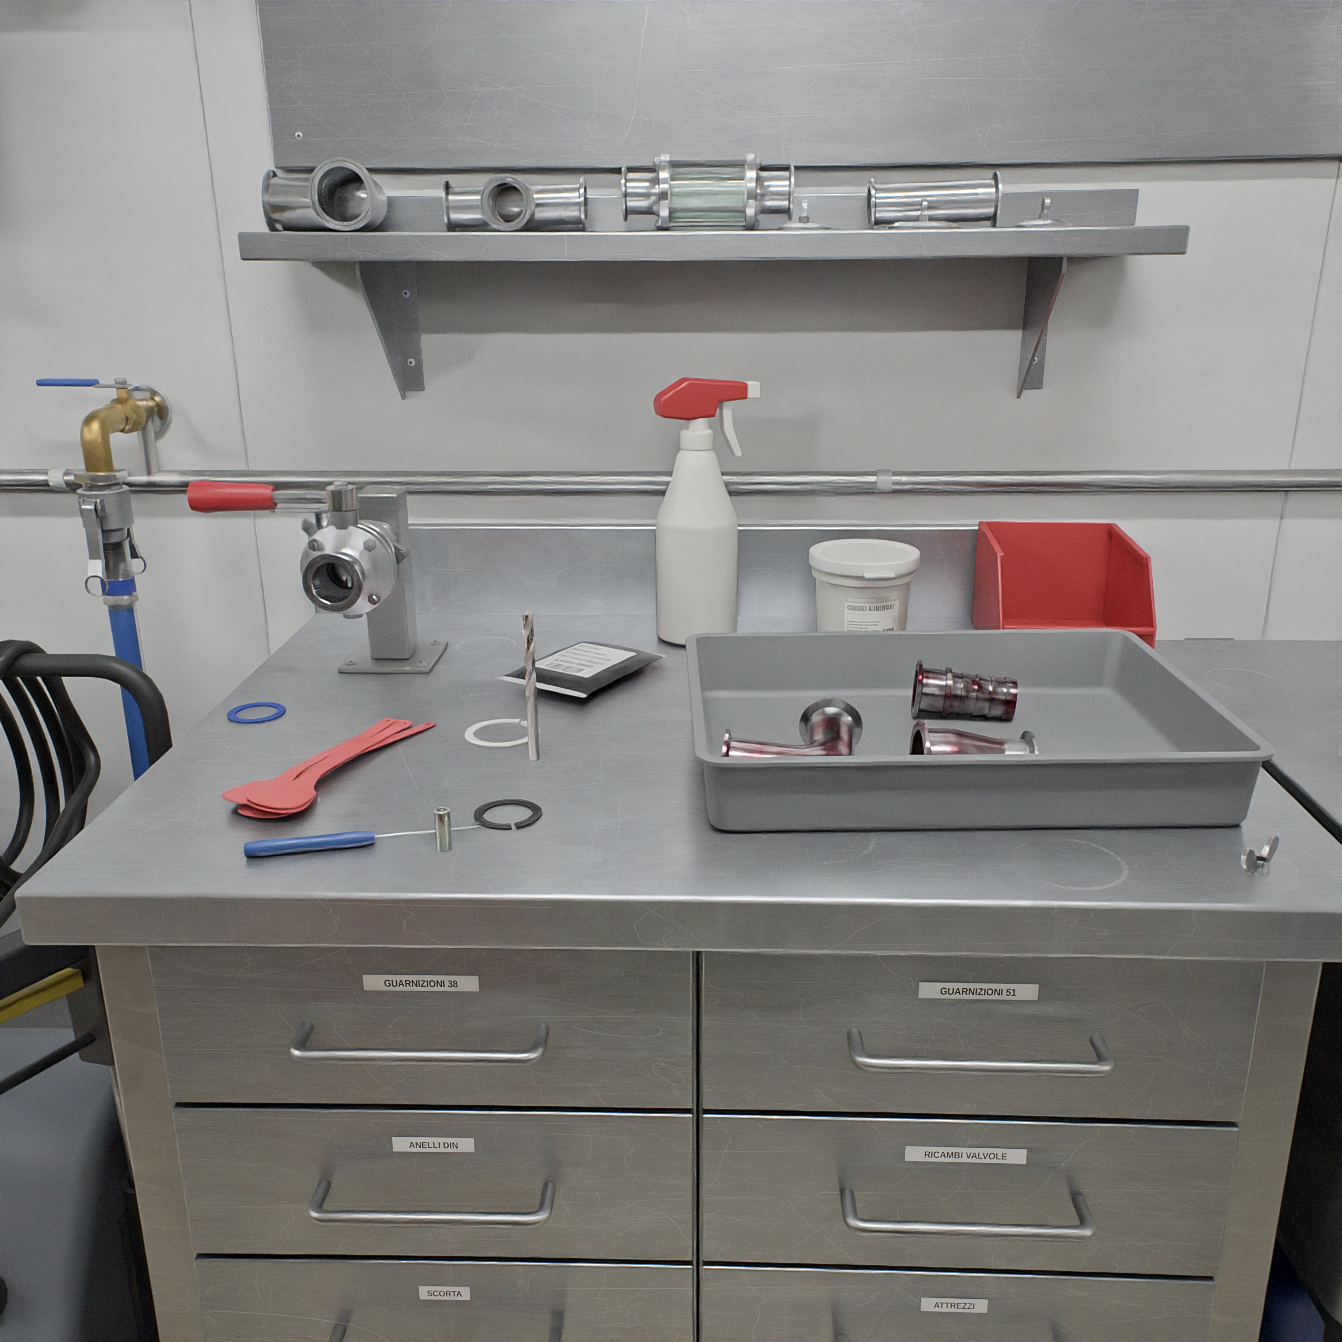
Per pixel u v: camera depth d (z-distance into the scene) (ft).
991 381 4.465
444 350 4.495
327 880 2.749
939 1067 2.698
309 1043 2.874
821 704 3.284
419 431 4.591
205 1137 2.967
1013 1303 3.044
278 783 3.128
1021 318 4.393
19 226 4.411
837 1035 2.820
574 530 4.557
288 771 3.231
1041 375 4.441
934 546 4.532
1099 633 3.768
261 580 4.807
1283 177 4.224
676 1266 3.049
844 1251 3.013
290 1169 2.990
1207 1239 2.963
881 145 4.181
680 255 3.834
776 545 4.550
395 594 4.043
